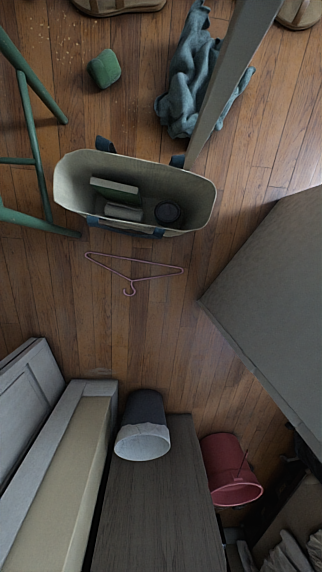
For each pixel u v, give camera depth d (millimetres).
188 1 515
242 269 678
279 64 579
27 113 431
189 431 1085
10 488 565
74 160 424
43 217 698
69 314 863
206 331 957
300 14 518
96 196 677
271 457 1483
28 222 417
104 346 948
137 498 786
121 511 745
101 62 512
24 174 642
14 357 736
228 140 646
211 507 775
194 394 1134
